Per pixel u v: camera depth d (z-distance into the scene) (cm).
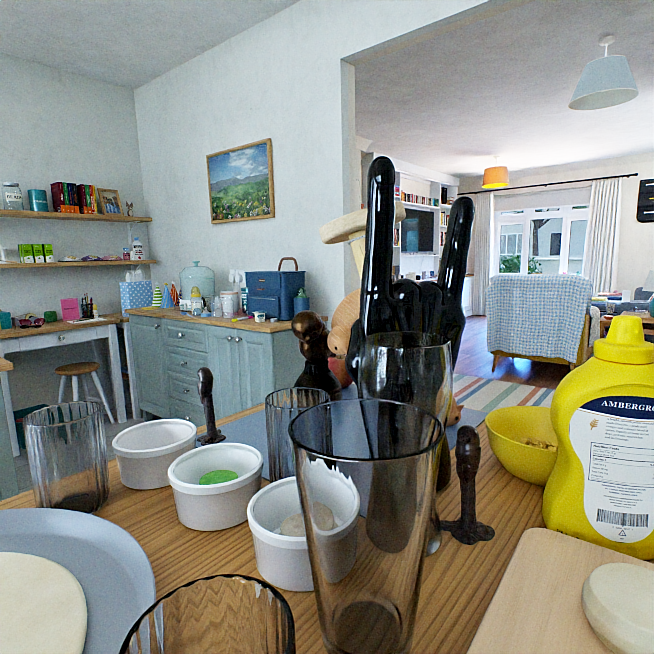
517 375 398.2
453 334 43.4
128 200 332.3
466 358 466.2
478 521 38.0
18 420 274.8
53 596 30.0
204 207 293.5
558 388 35.4
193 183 297.3
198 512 38.0
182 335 251.9
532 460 42.8
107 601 30.5
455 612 29.2
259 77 243.4
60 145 293.2
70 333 275.2
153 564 34.5
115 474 49.2
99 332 289.2
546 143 522.9
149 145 325.1
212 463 45.4
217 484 37.5
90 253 314.4
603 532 33.5
